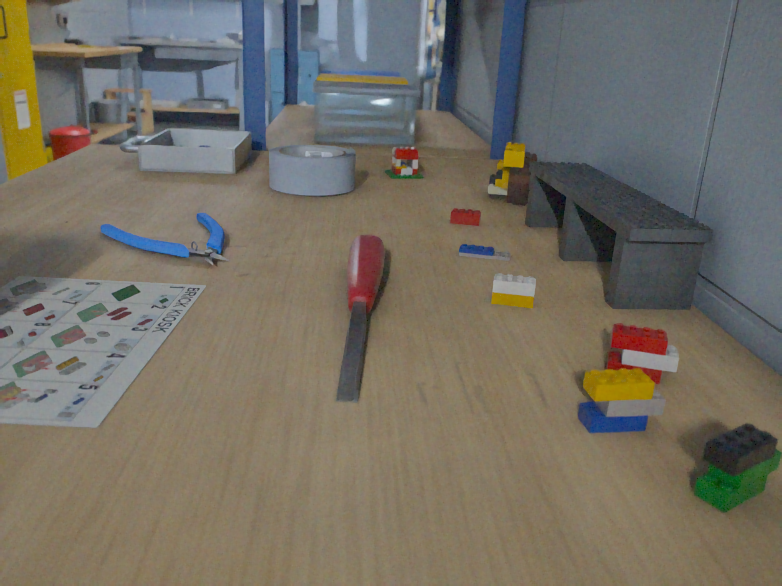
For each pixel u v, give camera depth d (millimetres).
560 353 460
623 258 527
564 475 331
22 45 4053
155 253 616
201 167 952
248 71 1120
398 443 350
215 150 945
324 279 573
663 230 513
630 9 706
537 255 666
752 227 485
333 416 371
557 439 360
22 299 500
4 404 365
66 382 390
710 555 283
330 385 403
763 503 317
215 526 285
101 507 293
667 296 542
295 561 269
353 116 1667
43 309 485
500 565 272
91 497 299
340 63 7848
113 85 7118
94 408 366
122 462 323
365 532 286
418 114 1776
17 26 3985
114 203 775
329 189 854
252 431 354
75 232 664
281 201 821
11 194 792
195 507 296
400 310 517
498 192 870
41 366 406
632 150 693
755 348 477
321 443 346
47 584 251
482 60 1491
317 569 265
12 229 664
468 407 387
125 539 275
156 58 7718
